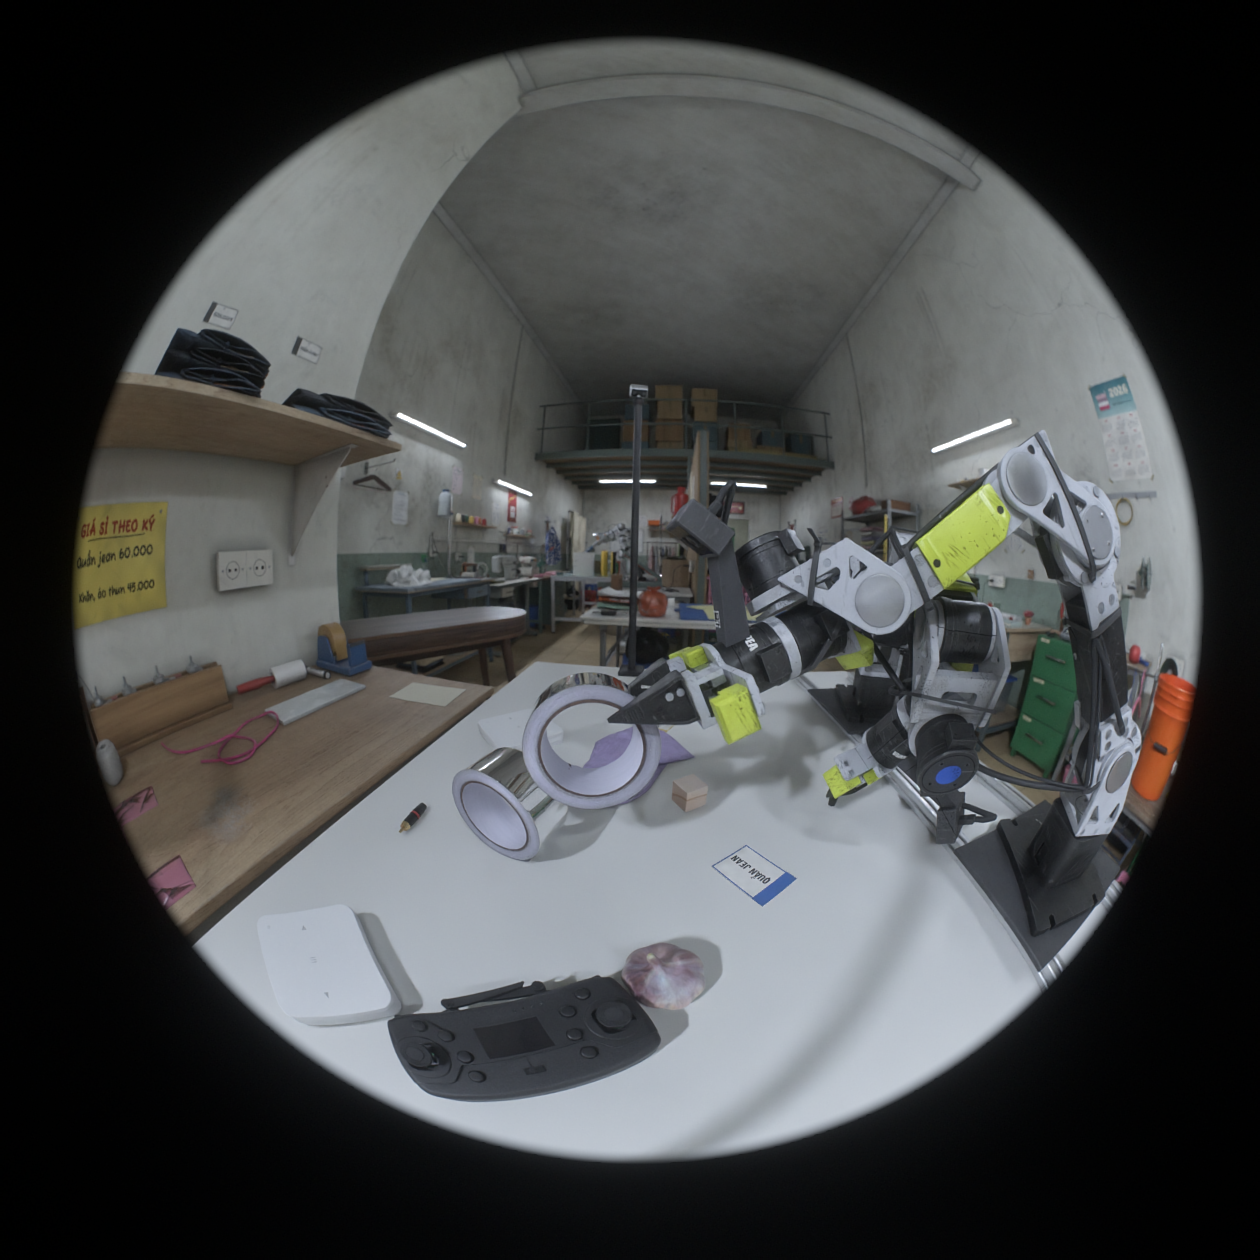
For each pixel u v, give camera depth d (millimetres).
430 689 693
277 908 90
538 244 2532
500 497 4507
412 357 2281
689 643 2989
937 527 180
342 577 2003
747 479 6810
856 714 518
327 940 89
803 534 6714
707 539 253
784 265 2695
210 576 365
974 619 195
